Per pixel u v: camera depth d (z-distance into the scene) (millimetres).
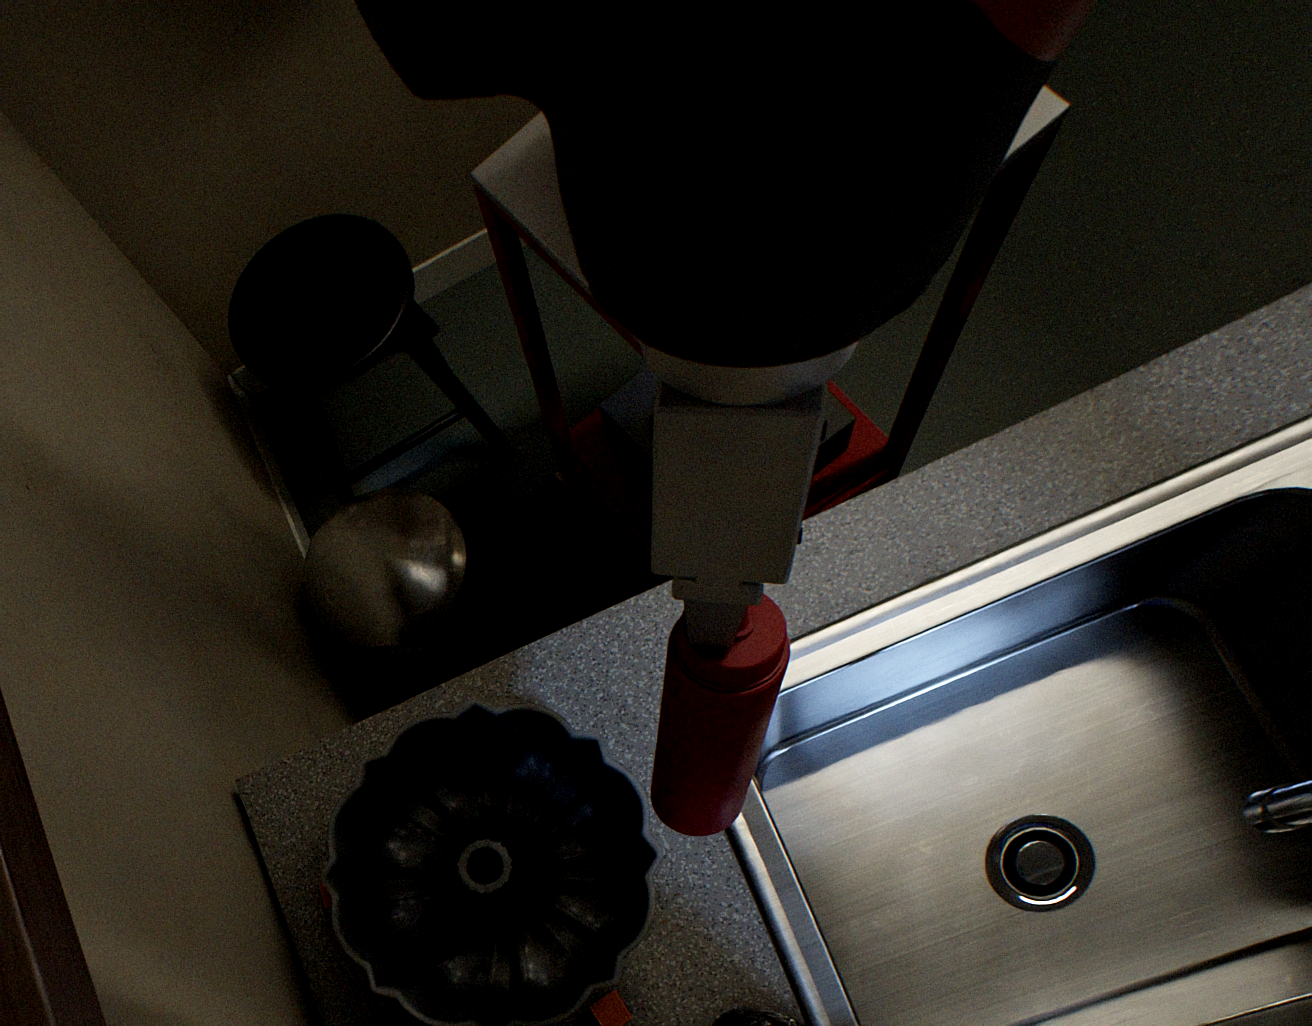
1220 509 690
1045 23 171
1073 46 1483
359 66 1364
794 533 319
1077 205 1468
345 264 1462
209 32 1253
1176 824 823
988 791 882
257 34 1275
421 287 1840
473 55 190
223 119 1383
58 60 1228
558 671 876
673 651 447
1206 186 1410
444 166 1583
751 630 420
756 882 803
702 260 219
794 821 948
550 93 199
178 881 814
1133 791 836
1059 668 863
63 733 736
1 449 833
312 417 1582
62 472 938
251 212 1563
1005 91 183
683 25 165
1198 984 770
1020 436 741
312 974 949
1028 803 869
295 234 1494
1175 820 823
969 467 754
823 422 274
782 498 306
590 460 1534
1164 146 1432
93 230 1454
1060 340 1468
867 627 778
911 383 1198
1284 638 754
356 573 1494
